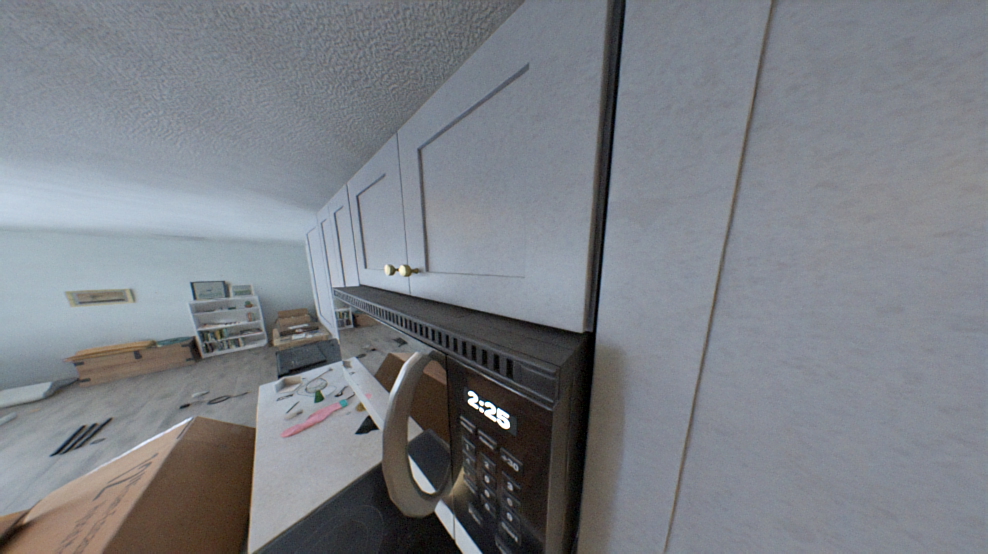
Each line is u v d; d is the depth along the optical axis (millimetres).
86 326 2400
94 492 660
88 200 1040
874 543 104
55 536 557
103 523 555
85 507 617
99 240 2405
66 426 1683
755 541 133
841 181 97
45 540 554
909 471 95
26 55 311
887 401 97
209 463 797
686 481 153
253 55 309
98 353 2274
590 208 167
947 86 80
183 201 1047
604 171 175
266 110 420
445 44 292
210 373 2504
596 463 192
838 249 99
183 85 362
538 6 172
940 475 91
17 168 688
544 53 174
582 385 195
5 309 2088
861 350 99
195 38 286
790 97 102
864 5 88
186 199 1014
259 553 516
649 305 148
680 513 158
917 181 86
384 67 327
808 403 112
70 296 2307
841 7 91
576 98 162
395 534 553
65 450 1452
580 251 177
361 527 567
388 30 275
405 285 418
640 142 138
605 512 192
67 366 2343
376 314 352
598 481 193
